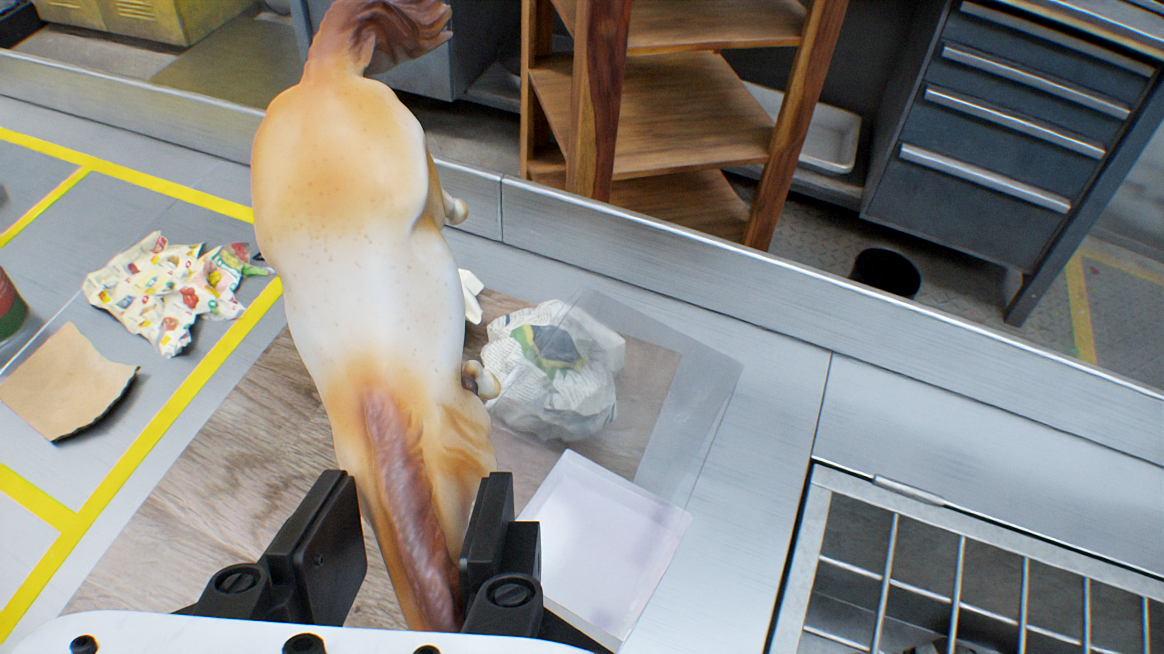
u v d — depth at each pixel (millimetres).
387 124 179
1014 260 1734
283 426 560
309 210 171
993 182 1584
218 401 574
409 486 166
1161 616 521
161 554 484
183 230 706
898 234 2077
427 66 2058
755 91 2155
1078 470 553
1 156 792
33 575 464
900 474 550
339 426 181
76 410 550
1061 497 536
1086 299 1938
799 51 1125
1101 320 1884
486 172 649
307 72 183
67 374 579
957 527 521
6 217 717
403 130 181
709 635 466
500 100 2163
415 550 157
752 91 2159
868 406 593
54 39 2790
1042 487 542
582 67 1070
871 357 615
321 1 2023
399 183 174
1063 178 1521
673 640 464
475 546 140
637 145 1292
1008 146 1533
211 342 613
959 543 514
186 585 470
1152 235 2023
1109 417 545
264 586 131
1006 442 571
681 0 1171
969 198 1672
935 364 590
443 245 193
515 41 2280
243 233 705
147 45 2707
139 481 522
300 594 142
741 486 541
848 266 1975
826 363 622
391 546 163
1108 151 1424
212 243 694
